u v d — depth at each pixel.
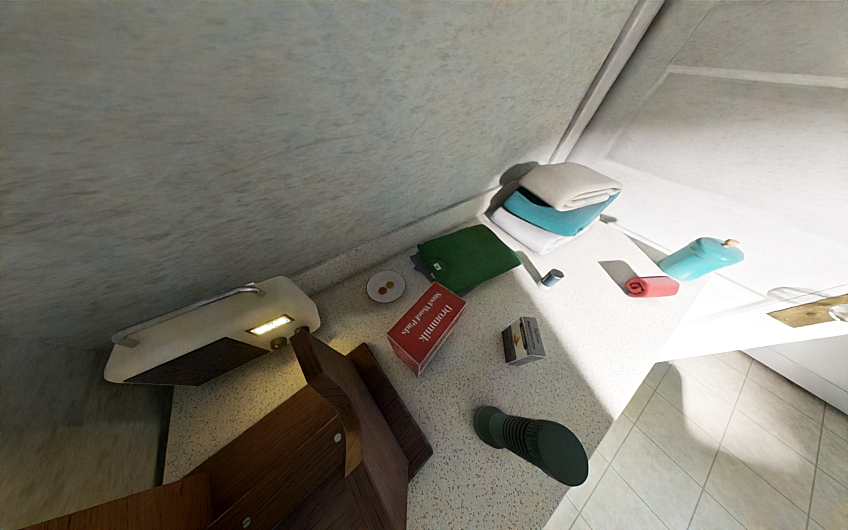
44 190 0.189
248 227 0.313
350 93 0.268
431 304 0.294
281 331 0.349
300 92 0.240
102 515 0.184
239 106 0.221
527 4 0.315
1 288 0.216
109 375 0.246
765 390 1.102
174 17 0.166
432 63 0.298
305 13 0.202
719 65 0.448
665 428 1.003
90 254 0.236
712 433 0.989
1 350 0.237
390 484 0.171
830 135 0.389
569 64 0.457
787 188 0.447
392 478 0.184
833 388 1.013
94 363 0.304
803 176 0.427
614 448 0.958
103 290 0.266
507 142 0.528
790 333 0.525
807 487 0.870
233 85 0.208
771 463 0.919
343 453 0.278
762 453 0.941
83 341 0.295
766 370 1.165
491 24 0.306
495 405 0.343
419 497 0.276
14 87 0.151
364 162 0.346
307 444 0.285
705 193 0.545
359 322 0.443
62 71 0.156
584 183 0.451
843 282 0.439
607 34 0.458
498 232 0.632
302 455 0.277
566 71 0.467
